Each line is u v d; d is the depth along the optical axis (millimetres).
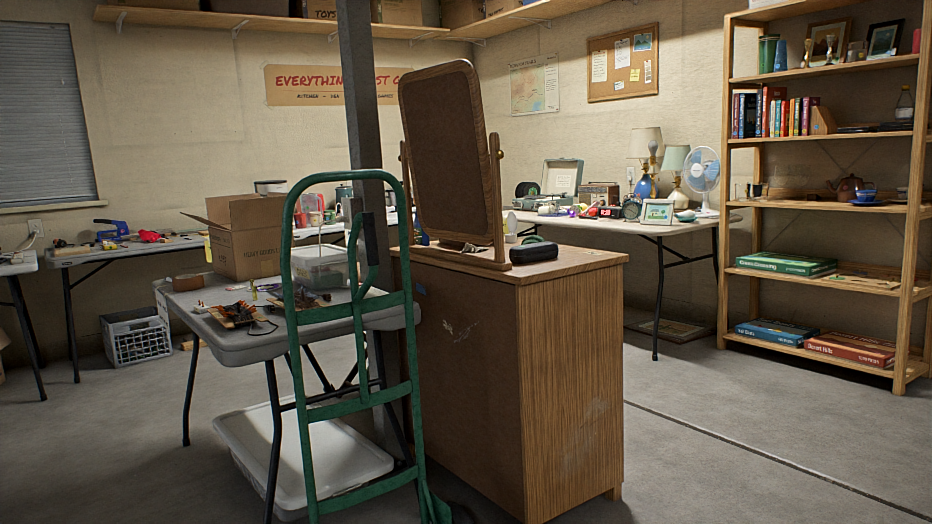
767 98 3125
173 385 3462
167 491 2347
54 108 3918
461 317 2014
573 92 4647
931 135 2645
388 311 1869
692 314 4084
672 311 4213
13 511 2272
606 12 4278
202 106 4359
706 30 3691
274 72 4608
